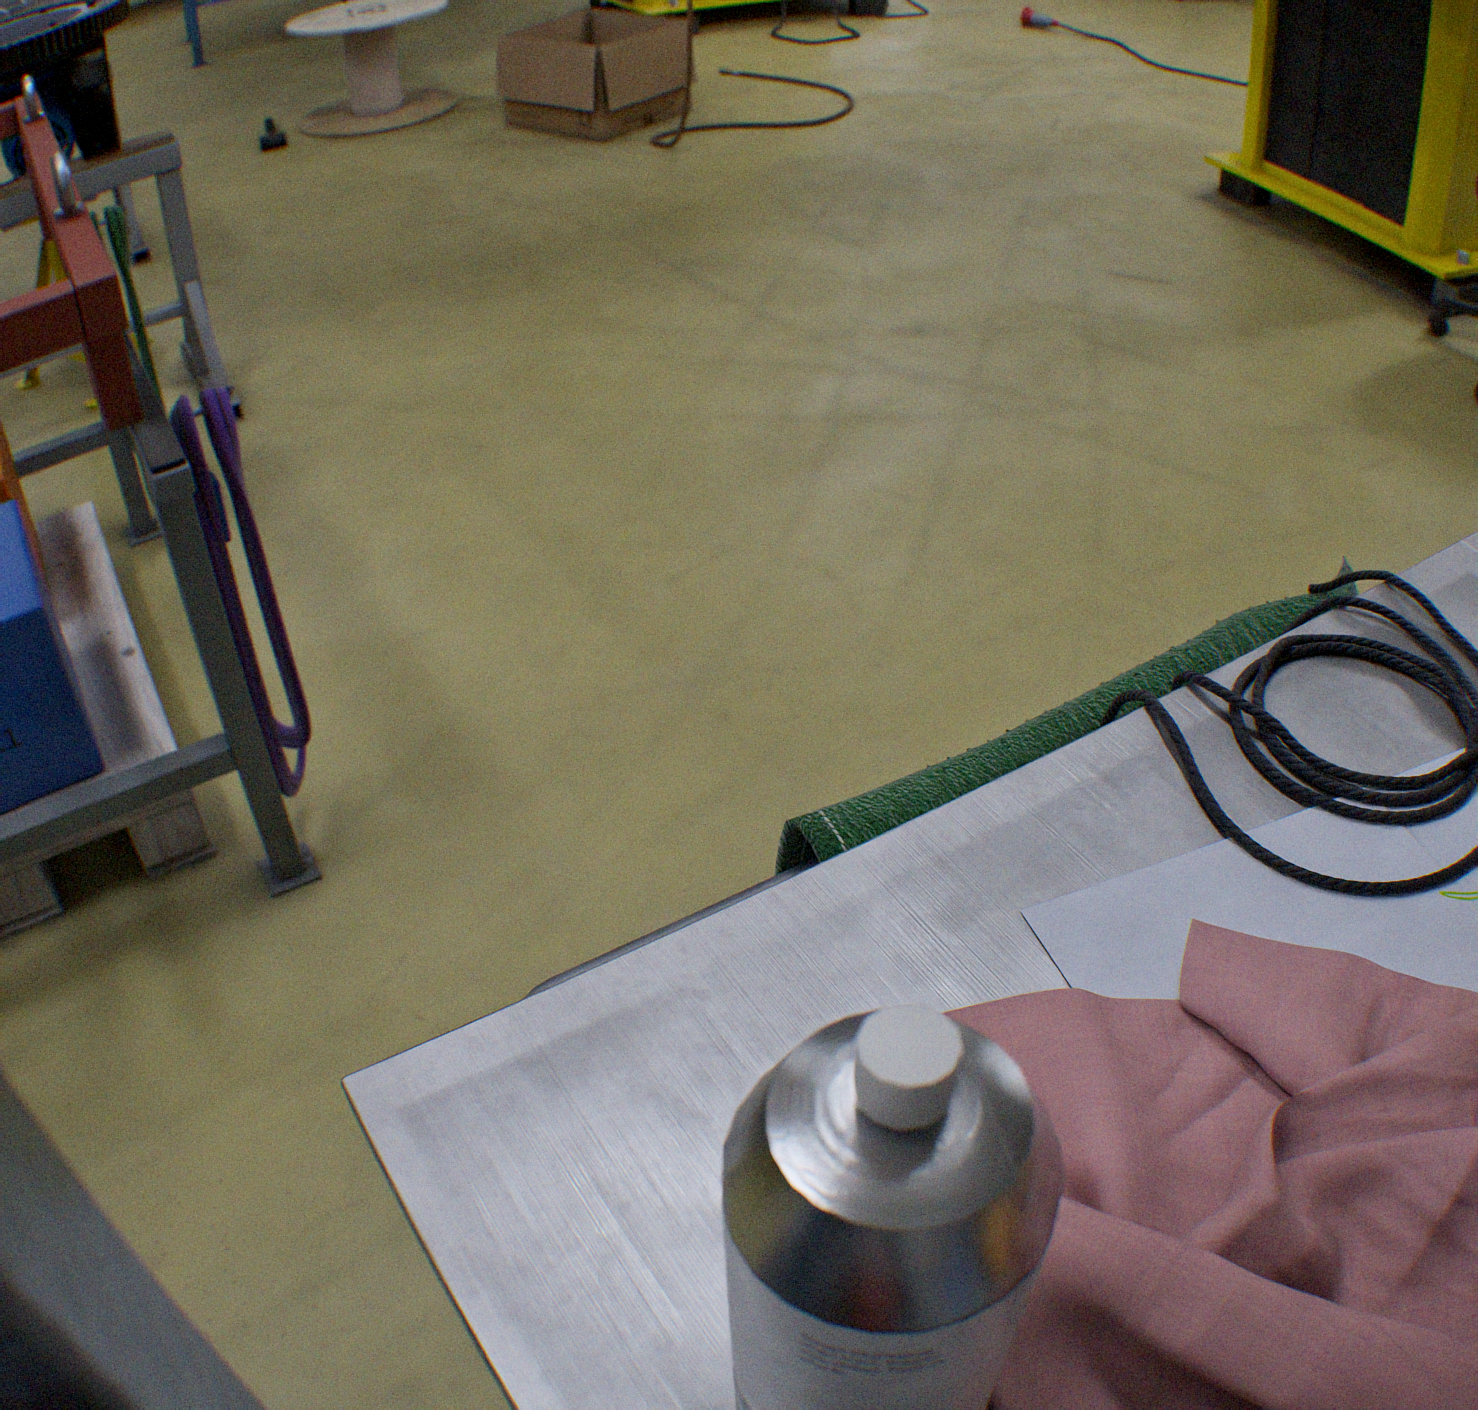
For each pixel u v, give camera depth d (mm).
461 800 1811
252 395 2756
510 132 4118
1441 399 2650
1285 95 3203
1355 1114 389
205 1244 1295
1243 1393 320
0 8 2821
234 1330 1218
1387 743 553
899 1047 225
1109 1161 388
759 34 5092
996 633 2053
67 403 2805
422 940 1626
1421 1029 435
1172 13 5679
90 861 1730
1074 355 2770
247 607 2166
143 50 6025
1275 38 3144
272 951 1613
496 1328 372
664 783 1827
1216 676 592
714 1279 385
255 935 1632
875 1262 223
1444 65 2652
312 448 2562
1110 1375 342
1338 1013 432
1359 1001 441
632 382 2709
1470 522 2278
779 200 3511
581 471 2448
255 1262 1282
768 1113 240
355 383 2767
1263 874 499
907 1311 226
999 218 3395
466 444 2542
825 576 2177
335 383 2773
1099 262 3168
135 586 2229
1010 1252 229
